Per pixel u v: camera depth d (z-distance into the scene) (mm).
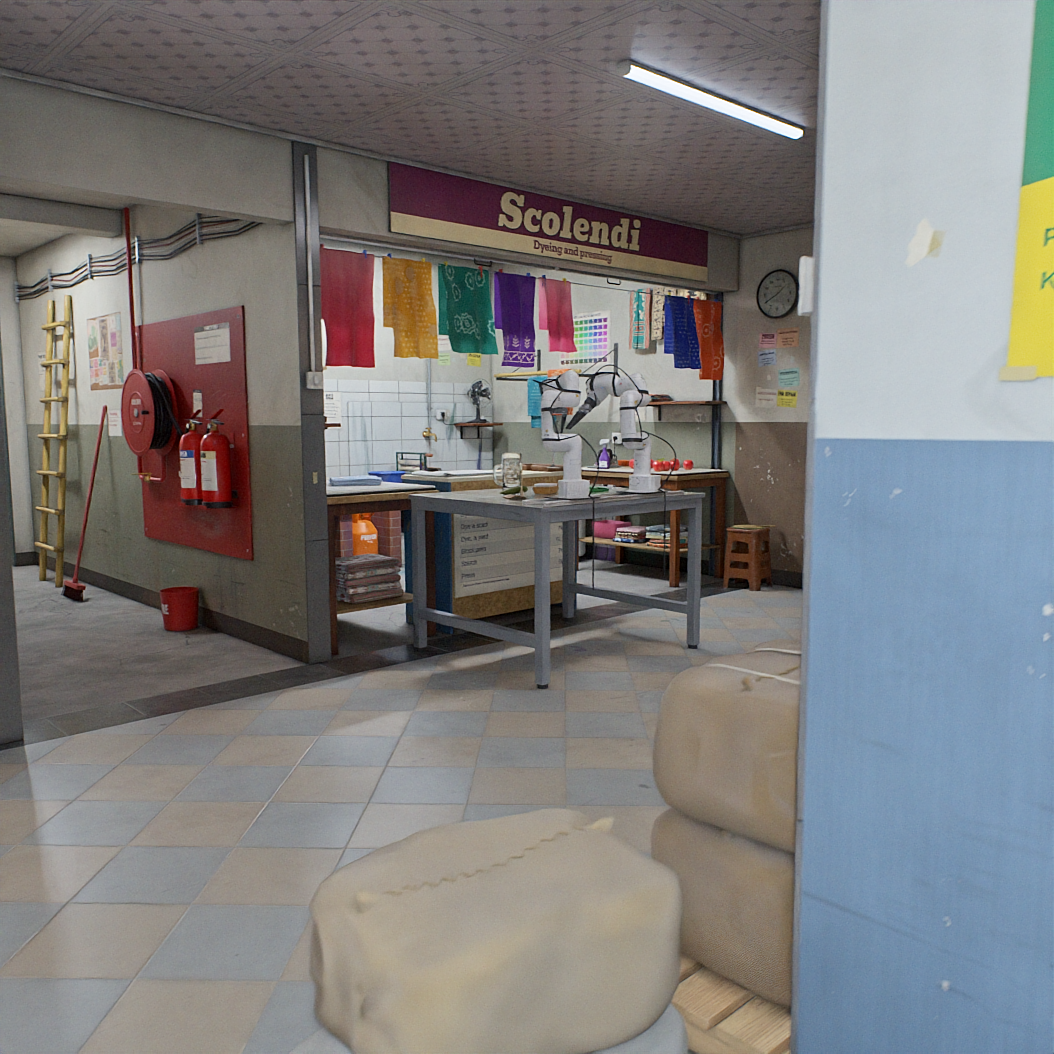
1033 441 1086
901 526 1209
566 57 3363
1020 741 1123
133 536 6094
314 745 3415
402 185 4670
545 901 1265
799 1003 1381
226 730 3585
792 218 6092
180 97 3768
